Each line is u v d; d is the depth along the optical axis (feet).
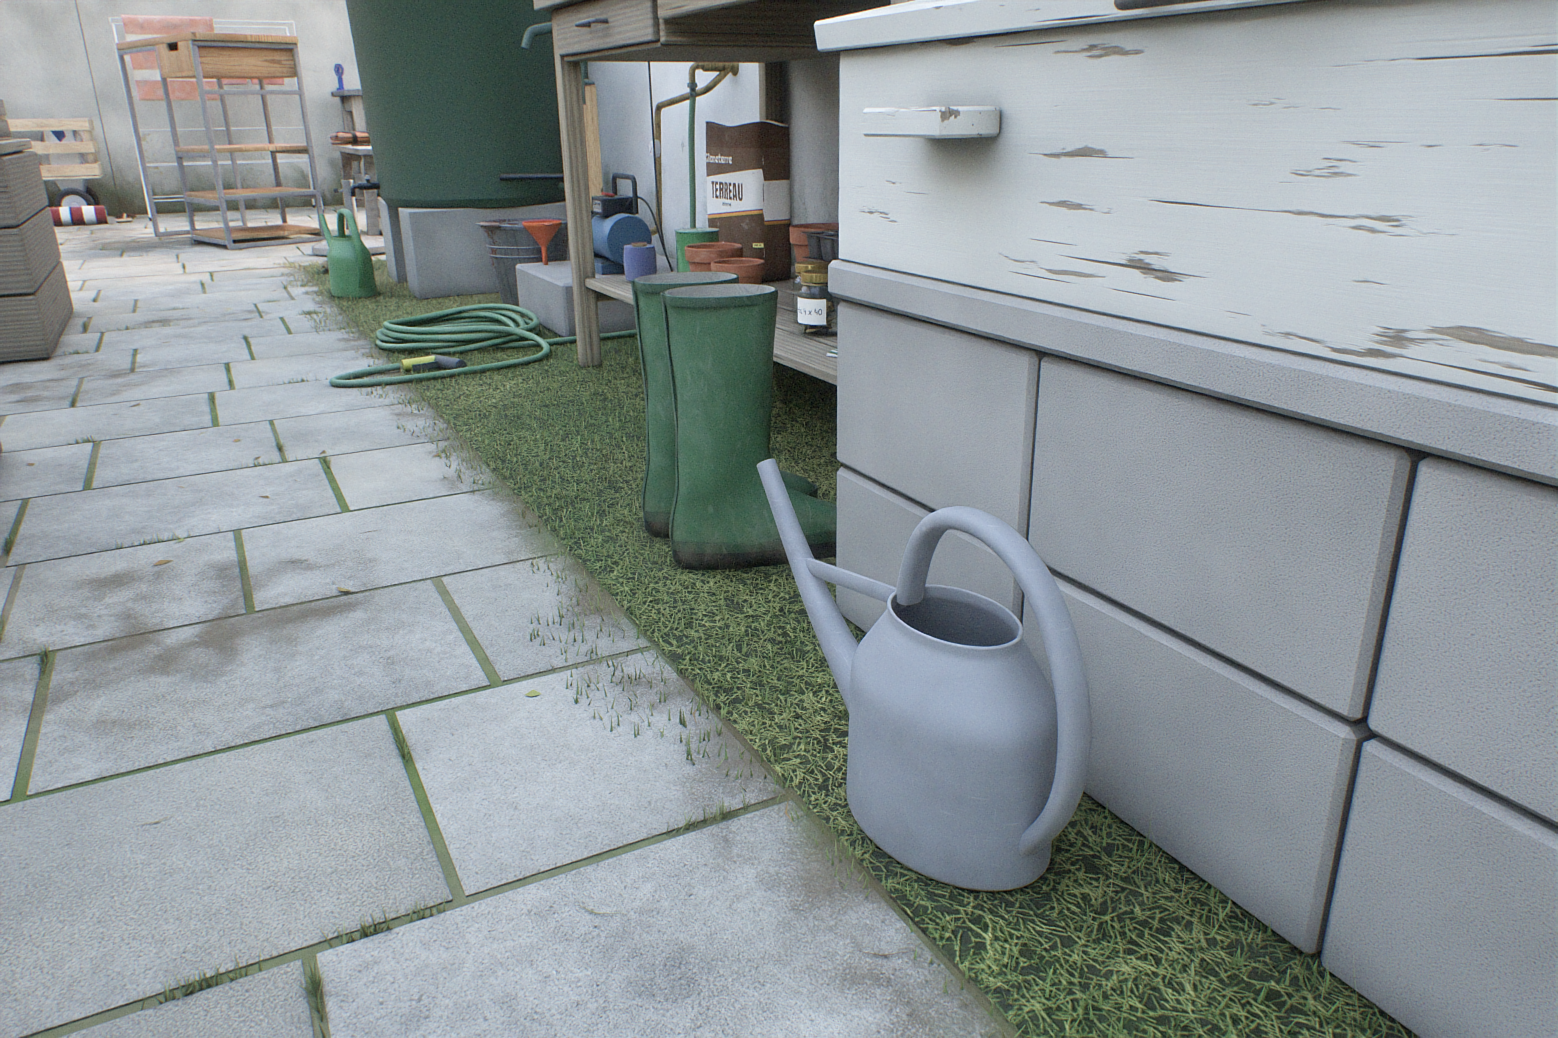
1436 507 2.179
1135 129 2.691
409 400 8.082
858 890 2.927
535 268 10.981
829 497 5.900
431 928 2.815
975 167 3.255
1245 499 2.590
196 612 4.644
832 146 8.670
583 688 3.984
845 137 3.854
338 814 3.282
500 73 12.089
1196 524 2.737
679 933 2.786
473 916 2.855
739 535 4.935
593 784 3.411
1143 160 2.686
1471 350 2.065
